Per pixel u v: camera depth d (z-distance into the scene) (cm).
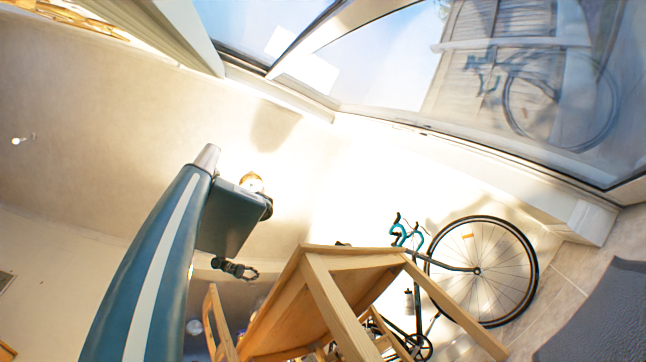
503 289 64.2
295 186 233.5
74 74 70.7
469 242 93.2
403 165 158.7
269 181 214.1
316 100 153.6
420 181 139.7
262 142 191.7
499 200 77.6
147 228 19.0
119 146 119.3
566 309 18.7
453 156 76.7
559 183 33.3
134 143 126.9
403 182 154.2
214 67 74.8
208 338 57.7
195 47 39.9
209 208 47.4
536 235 59.2
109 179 121.9
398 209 151.0
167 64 116.7
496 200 84.4
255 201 54.7
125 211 140.6
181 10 24.2
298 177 230.1
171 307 12.9
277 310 53.5
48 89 57.7
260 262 255.5
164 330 10.3
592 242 20.0
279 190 225.2
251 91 160.3
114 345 5.8
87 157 102.2
